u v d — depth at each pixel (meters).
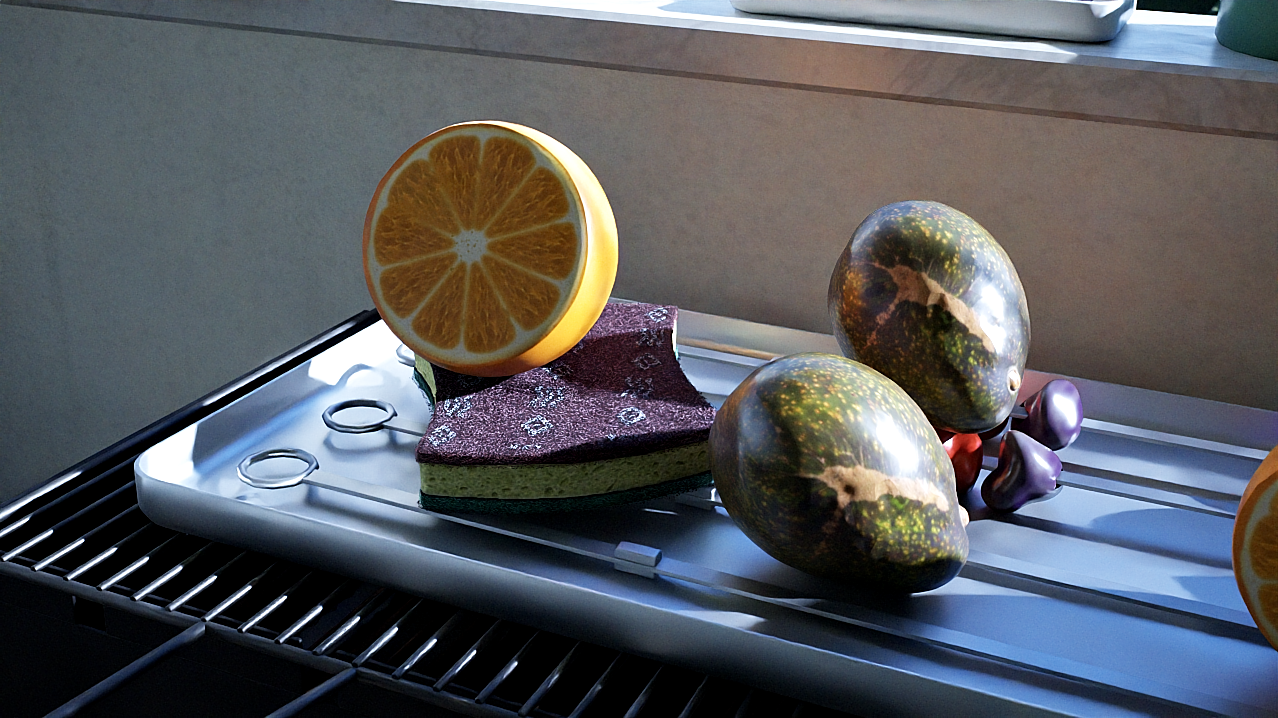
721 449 0.479
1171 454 0.600
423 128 0.802
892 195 0.704
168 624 0.475
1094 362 0.691
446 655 0.640
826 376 0.466
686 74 0.725
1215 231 0.648
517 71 0.766
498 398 0.545
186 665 0.495
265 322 0.898
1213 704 0.425
